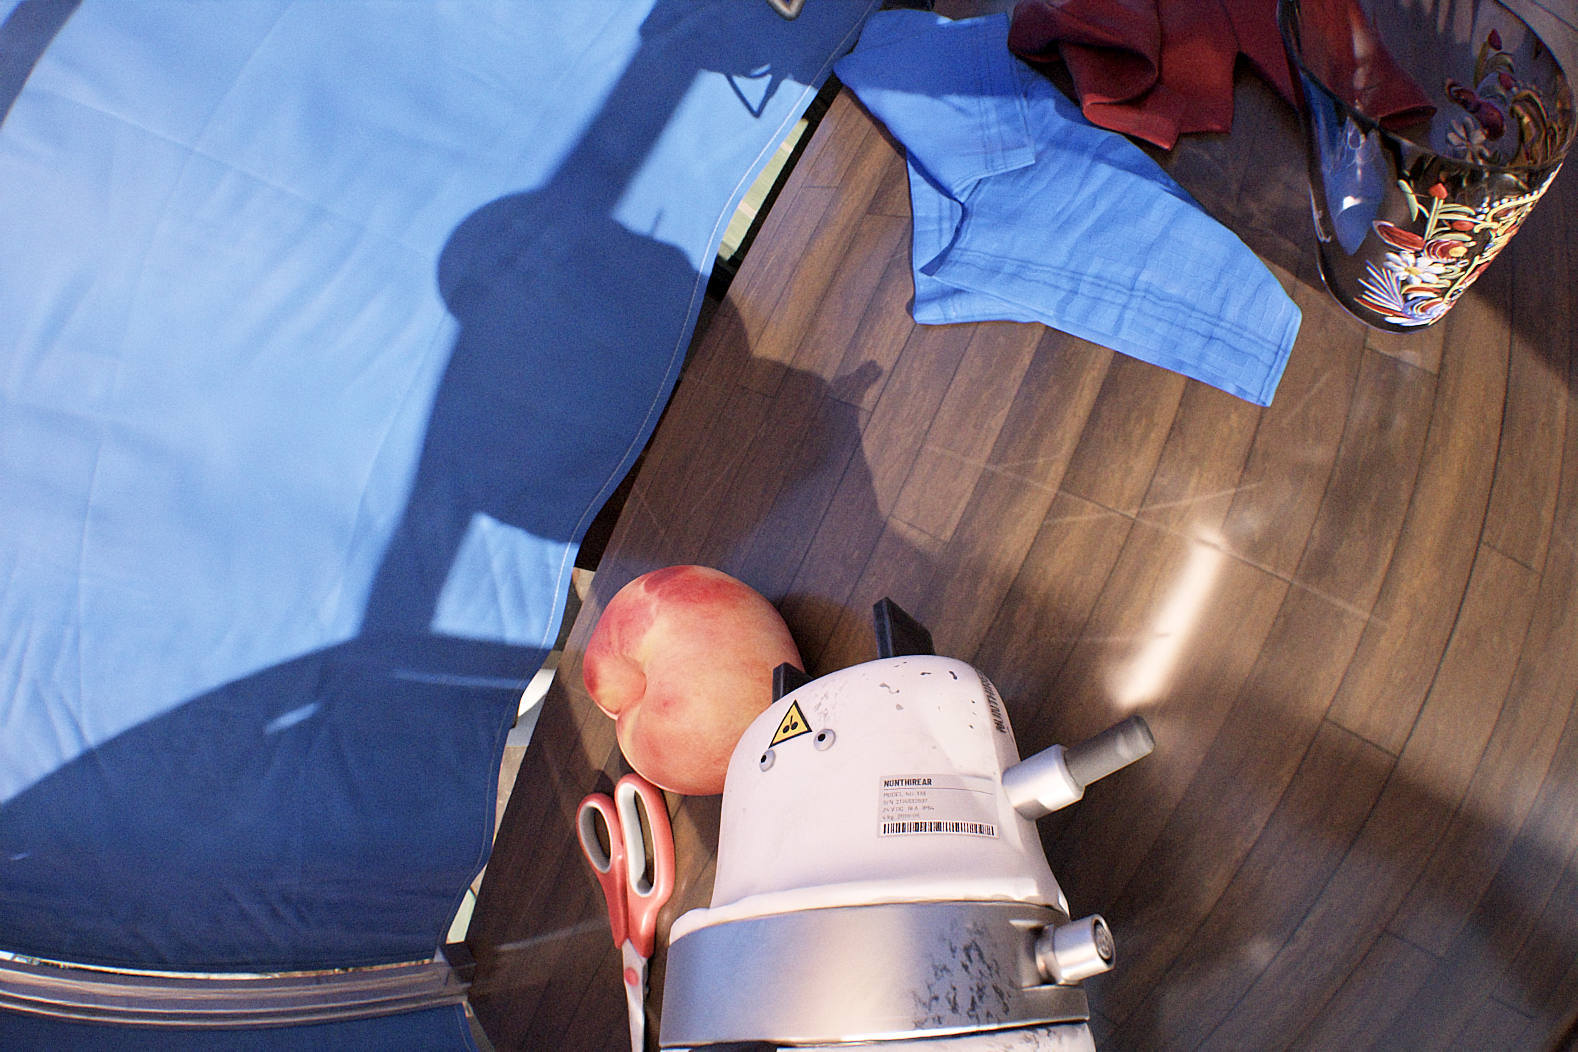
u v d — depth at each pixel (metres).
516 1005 0.339
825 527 0.274
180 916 0.219
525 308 0.281
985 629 0.220
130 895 0.187
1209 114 0.193
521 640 0.363
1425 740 0.117
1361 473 0.147
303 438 0.238
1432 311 0.121
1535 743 0.088
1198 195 0.197
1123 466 0.201
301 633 0.258
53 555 0.143
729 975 0.074
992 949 0.071
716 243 0.371
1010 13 0.274
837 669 0.254
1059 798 0.092
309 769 0.284
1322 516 0.154
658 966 0.272
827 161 0.332
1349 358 0.154
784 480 0.294
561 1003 0.311
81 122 0.091
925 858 0.085
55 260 0.109
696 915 0.087
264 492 0.231
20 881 0.119
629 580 0.348
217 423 0.203
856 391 0.281
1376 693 0.132
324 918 0.310
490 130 0.240
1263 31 0.168
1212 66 0.187
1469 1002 0.072
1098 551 0.201
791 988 0.068
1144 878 0.163
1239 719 0.159
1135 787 0.174
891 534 0.253
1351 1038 0.097
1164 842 0.163
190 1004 0.193
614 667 0.224
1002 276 0.238
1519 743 0.092
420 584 0.305
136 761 0.194
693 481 0.333
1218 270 0.183
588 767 0.336
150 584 0.187
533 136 0.259
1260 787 0.149
